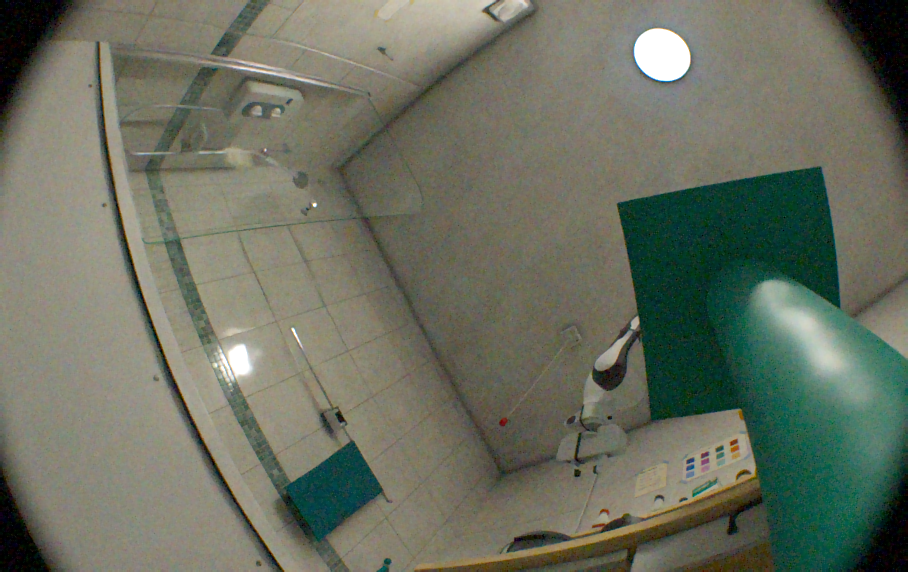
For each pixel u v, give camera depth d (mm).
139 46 949
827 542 84
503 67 2169
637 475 1743
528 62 2102
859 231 1448
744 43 1542
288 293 1999
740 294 374
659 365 609
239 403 1538
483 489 2445
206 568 607
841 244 1519
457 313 2605
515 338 2468
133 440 621
